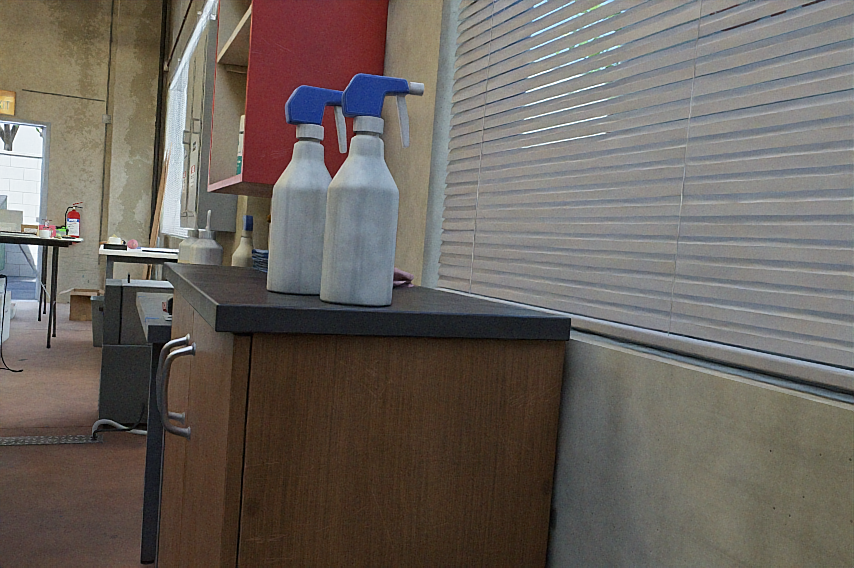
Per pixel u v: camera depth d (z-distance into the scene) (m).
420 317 0.844
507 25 1.214
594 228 0.968
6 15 8.693
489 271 1.239
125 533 2.533
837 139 0.648
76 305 7.704
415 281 1.453
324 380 0.818
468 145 1.425
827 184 0.655
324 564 0.836
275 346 0.794
